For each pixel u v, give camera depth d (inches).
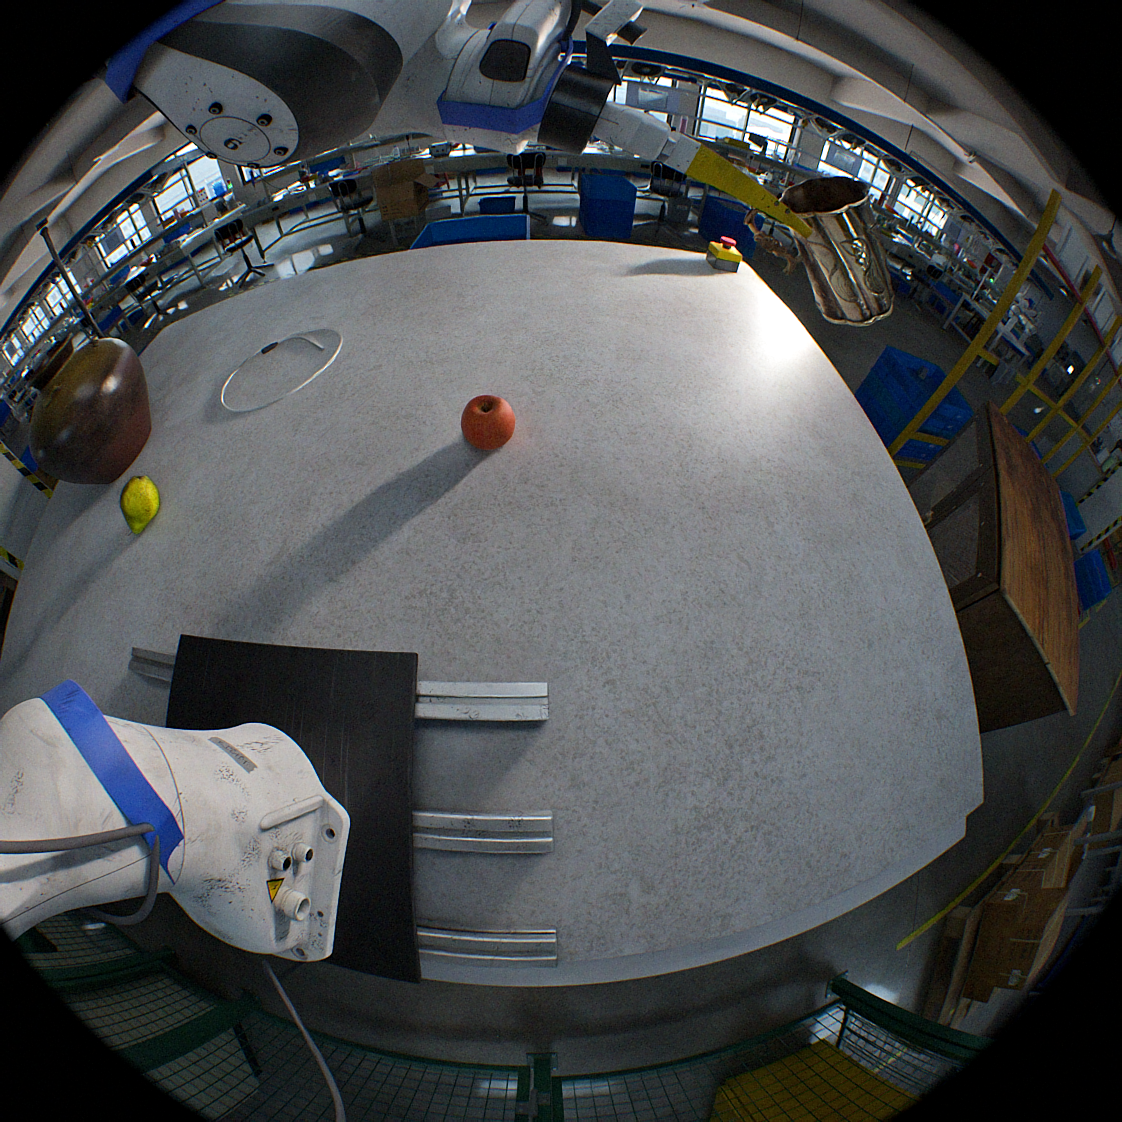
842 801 10.54
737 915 8.89
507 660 13.37
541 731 12.26
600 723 12.40
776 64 88.42
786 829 10.31
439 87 4.04
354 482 16.89
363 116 3.03
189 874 4.15
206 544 15.28
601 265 28.29
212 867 4.82
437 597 14.40
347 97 2.41
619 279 26.93
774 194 103.18
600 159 100.33
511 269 27.53
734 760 11.67
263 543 15.35
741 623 14.03
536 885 9.80
